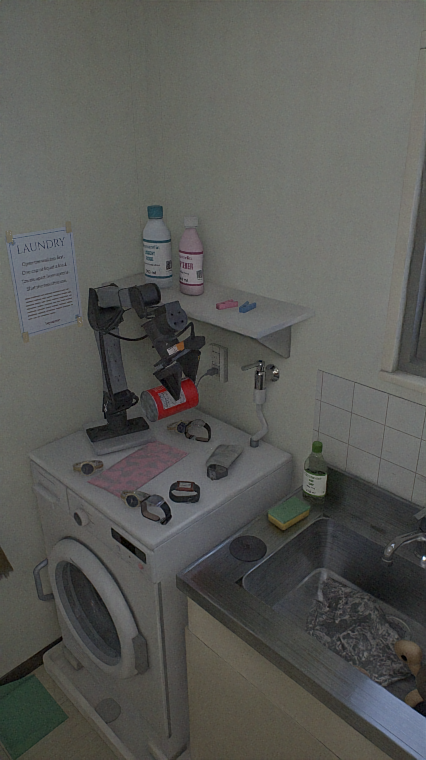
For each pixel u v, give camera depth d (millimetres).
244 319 1457
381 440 1497
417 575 1418
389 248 1319
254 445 1739
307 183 1421
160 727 1675
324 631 1432
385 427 1475
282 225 1516
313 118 1354
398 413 1434
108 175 1709
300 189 1441
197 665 1497
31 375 1724
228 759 1539
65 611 1836
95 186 1689
